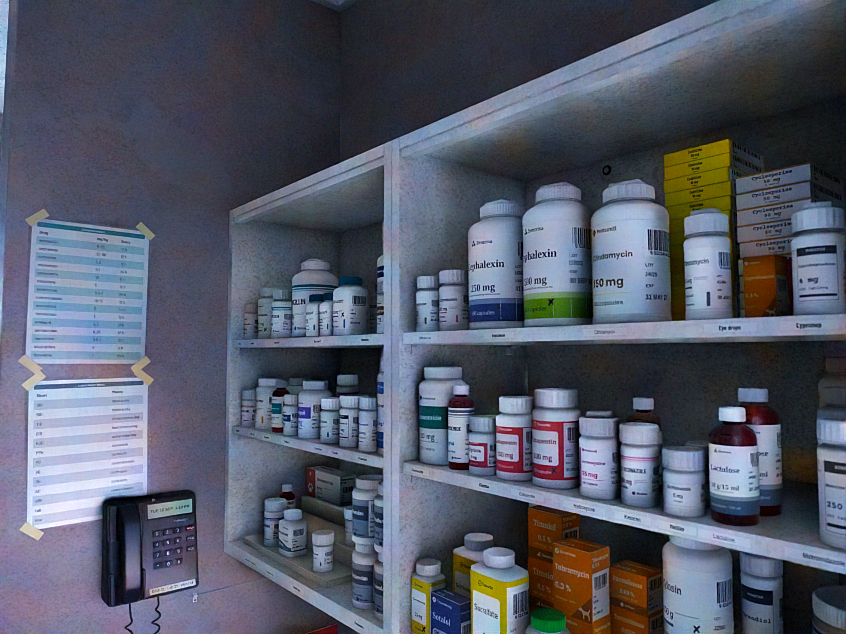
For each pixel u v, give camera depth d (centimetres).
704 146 73.4
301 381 137.7
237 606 141.5
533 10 115.6
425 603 89.0
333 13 166.1
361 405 104.3
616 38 101.8
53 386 120.0
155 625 129.9
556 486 73.8
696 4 91.5
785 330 53.6
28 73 119.8
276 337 128.4
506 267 82.5
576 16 108.1
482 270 83.6
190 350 137.6
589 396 102.2
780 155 81.1
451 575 98.5
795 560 52.3
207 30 143.4
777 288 59.4
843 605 57.0
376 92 153.5
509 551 82.6
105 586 120.5
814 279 52.8
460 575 89.6
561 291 75.0
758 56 65.6
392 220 96.4
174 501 130.3
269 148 152.2
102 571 122.5
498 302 82.3
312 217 143.7
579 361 104.0
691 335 60.0
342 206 133.0
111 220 128.3
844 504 50.3
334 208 134.8
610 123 85.2
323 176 112.8
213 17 144.5
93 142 126.8
